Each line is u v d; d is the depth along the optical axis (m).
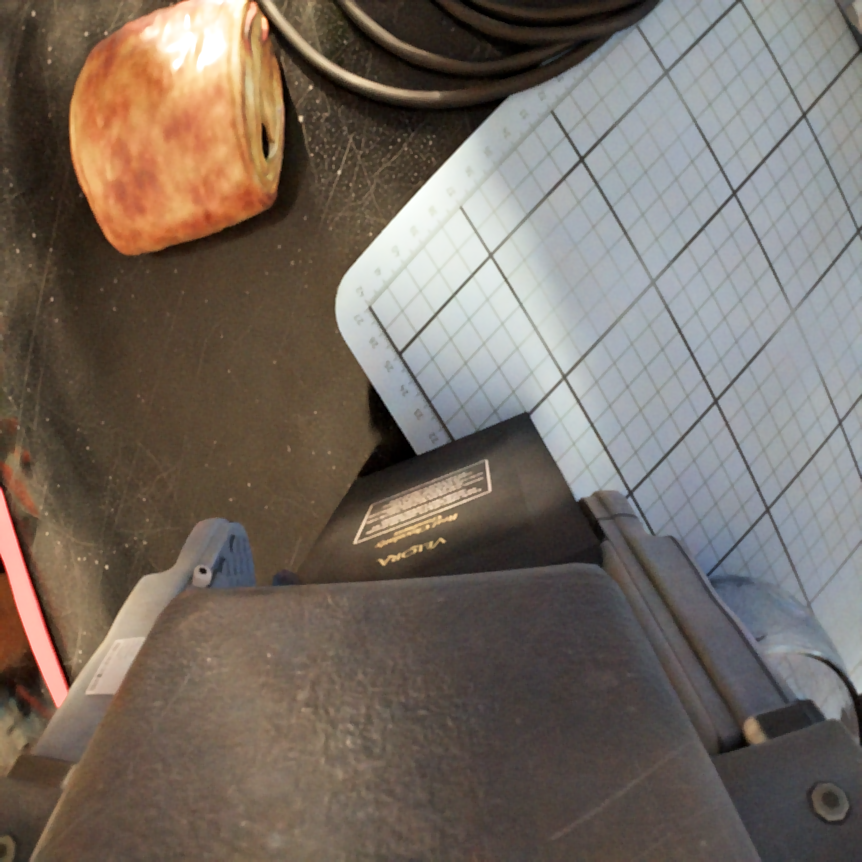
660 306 0.225
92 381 0.248
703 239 0.220
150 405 0.248
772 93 0.209
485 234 0.226
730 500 0.234
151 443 0.250
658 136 0.216
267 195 0.217
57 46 0.227
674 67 0.212
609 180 0.220
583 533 0.110
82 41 0.226
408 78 0.222
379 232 0.231
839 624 0.238
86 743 0.064
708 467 0.233
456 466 0.197
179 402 0.246
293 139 0.228
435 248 0.228
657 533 0.238
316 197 0.231
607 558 0.103
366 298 0.233
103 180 0.195
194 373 0.244
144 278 0.240
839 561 0.234
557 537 0.114
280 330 0.239
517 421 0.223
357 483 0.234
